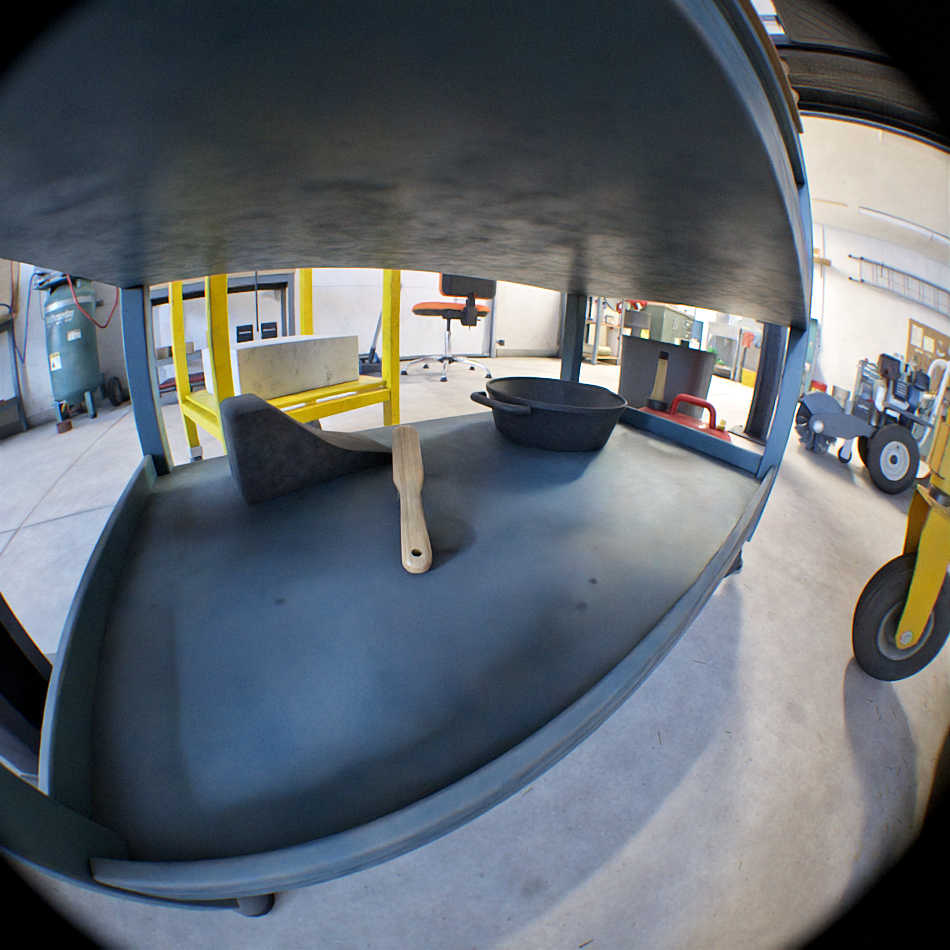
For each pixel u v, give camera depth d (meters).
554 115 0.074
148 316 0.308
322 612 0.211
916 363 1.434
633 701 0.293
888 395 0.696
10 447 0.863
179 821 0.062
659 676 0.318
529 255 0.334
